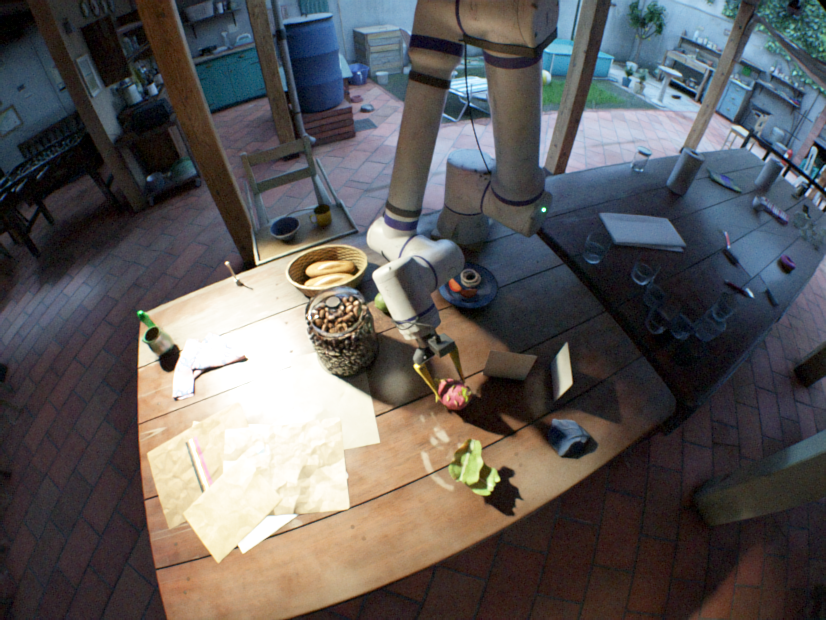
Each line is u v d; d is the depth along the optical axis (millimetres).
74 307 2134
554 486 744
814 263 1196
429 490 755
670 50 5058
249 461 787
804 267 1171
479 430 836
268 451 806
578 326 1007
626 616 1047
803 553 984
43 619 893
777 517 1147
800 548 1006
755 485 937
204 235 2509
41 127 3155
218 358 949
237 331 1023
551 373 917
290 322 1038
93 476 1412
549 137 3375
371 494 752
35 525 1189
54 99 3010
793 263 1135
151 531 671
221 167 1617
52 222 2909
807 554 972
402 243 822
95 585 1079
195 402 886
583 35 1778
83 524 1252
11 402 1629
